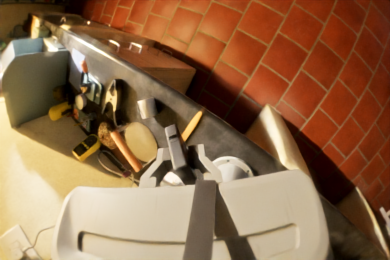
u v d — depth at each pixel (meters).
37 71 0.417
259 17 0.776
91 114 0.521
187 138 0.391
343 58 0.605
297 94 0.858
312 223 0.062
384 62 0.404
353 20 0.444
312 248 0.051
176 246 0.070
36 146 0.439
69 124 0.626
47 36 0.557
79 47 0.464
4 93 0.304
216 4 0.852
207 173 0.111
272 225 0.069
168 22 1.047
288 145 0.424
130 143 0.494
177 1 0.945
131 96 0.424
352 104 0.669
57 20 0.735
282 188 0.084
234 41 0.917
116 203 0.091
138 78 0.391
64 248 0.059
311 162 0.949
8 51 0.352
